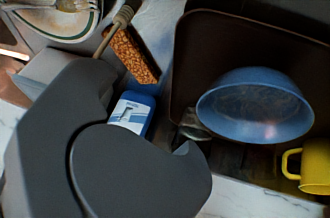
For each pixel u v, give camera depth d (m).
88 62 0.096
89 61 0.099
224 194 0.423
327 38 0.177
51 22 0.260
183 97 0.364
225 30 0.211
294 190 0.407
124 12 0.221
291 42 0.194
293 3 0.162
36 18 0.258
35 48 0.384
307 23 0.173
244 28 0.201
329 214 0.399
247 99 0.292
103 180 0.050
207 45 0.239
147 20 0.240
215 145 0.453
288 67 0.224
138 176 0.062
